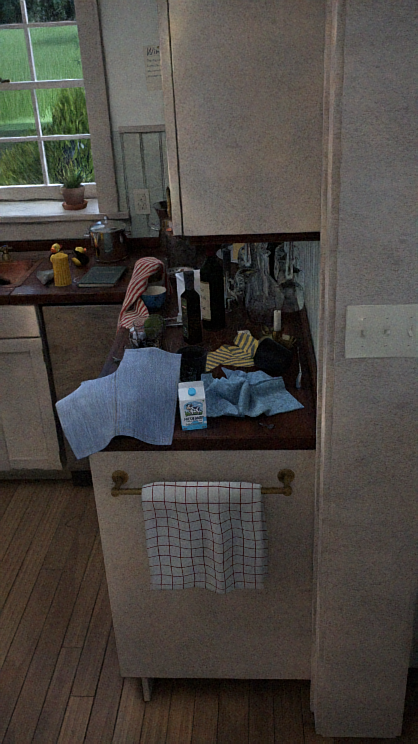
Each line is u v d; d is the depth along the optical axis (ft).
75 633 7.623
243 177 4.559
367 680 6.030
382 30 3.844
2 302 8.780
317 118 4.376
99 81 9.417
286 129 4.414
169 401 5.664
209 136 4.459
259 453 5.486
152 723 6.580
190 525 5.485
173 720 6.598
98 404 5.513
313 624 6.122
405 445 4.986
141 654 6.523
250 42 4.209
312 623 6.128
